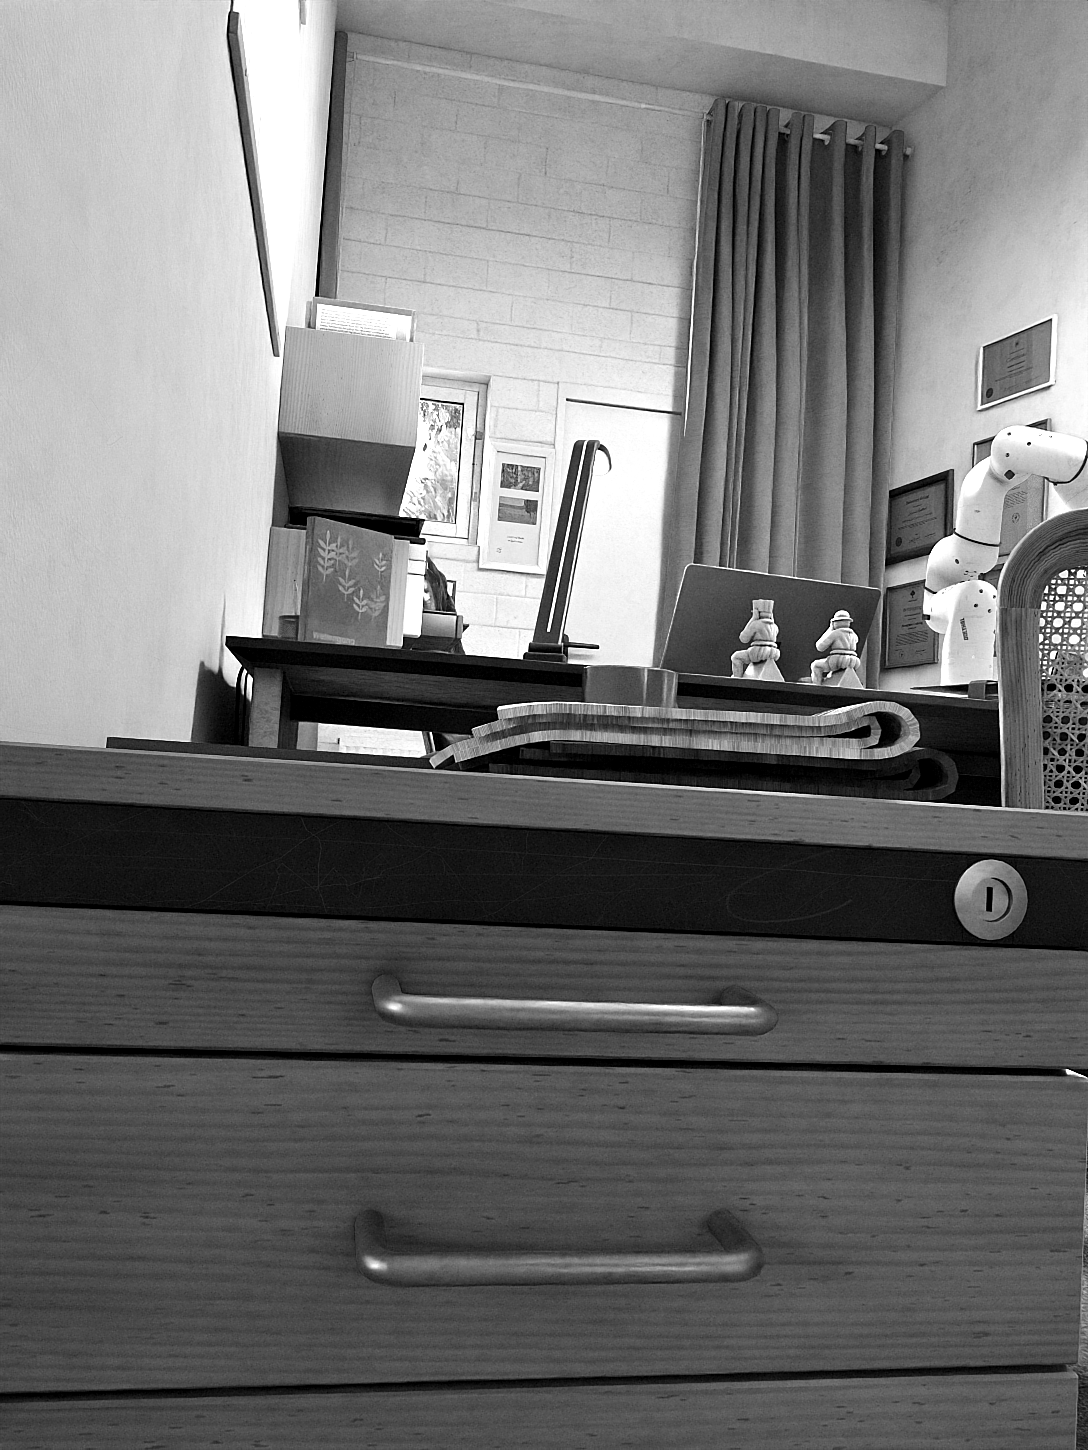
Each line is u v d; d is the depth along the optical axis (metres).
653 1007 0.373
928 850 0.436
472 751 0.461
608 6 4.300
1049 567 1.082
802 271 4.527
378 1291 0.392
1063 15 3.993
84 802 0.383
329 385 2.215
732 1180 0.416
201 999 0.386
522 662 1.313
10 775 0.378
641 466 4.591
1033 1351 0.435
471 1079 0.401
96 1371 0.375
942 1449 0.427
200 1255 0.383
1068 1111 0.441
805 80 4.559
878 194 4.699
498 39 4.430
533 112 4.556
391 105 4.453
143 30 0.727
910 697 1.411
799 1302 0.419
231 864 0.389
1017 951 0.441
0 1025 0.374
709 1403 0.411
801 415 4.501
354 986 0.395
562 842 0.410
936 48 4.538
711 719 0.456
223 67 1.099
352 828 0.397
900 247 4.719
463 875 0.403
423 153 4.468
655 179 4.636
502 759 0.471
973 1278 0.432
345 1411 0.389
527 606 4.471
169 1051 0.393
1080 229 3.846
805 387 4.624
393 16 4.335
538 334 4.523
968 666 2.202
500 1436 0.398
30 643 0.570
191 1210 0.383
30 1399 0.375
